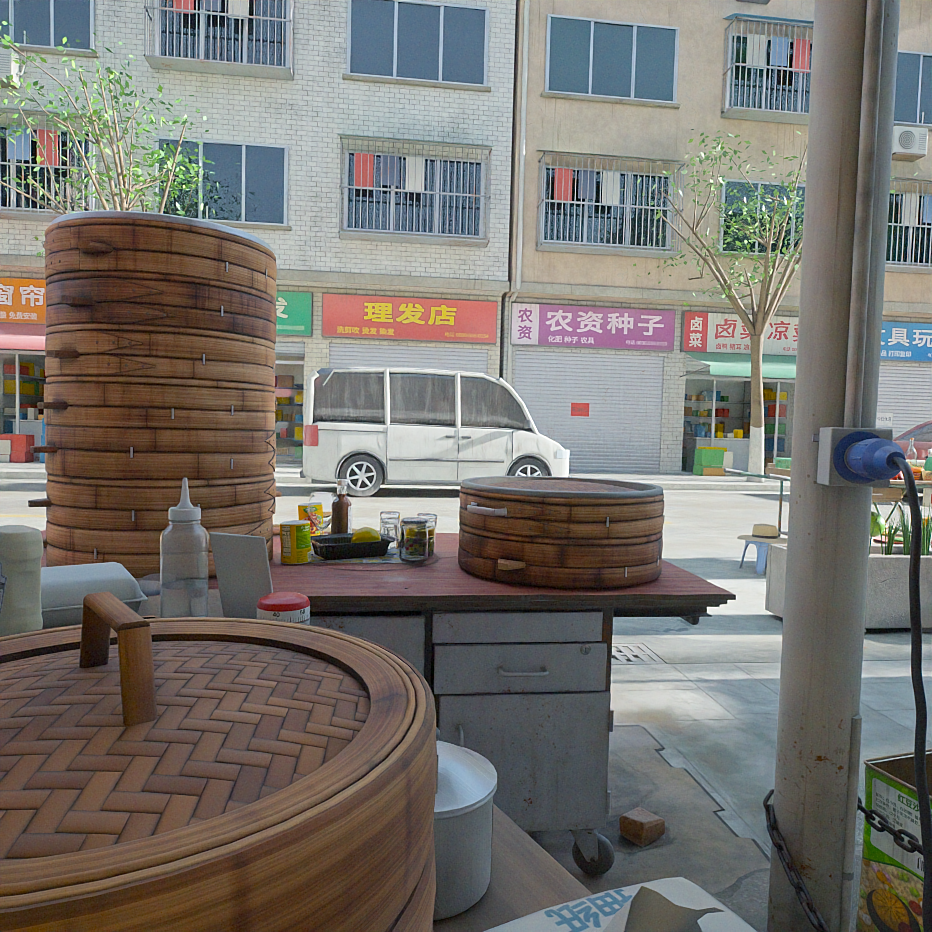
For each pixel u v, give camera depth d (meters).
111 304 1.490
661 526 1.714
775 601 4.024
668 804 1.995
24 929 0.130
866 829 1.346
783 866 1.073
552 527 1.572
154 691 0.209
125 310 1.490
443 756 0.412
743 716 2.642
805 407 1.094
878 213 1.045
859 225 1.023
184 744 0.196
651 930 0.273
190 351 1.540
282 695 0.235
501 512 1.605
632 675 3.053
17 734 0.196
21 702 0.216
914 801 1.251
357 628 1.523
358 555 1.885
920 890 1.243
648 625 3.848
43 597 0.868
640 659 3.287
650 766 2.218
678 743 2.398
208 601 1.051
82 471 1.523
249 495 1.669
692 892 0.328
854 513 1.065
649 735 2.445
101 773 0.180
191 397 1.546
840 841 1.094
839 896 1.100
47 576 0.912
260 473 1.712
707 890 1.624
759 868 1.712
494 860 0.441
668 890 0.329
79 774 0.179
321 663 0.282
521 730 1.582
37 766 0.182
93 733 0.197
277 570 1.719
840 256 1.052
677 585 1.672
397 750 0.199
